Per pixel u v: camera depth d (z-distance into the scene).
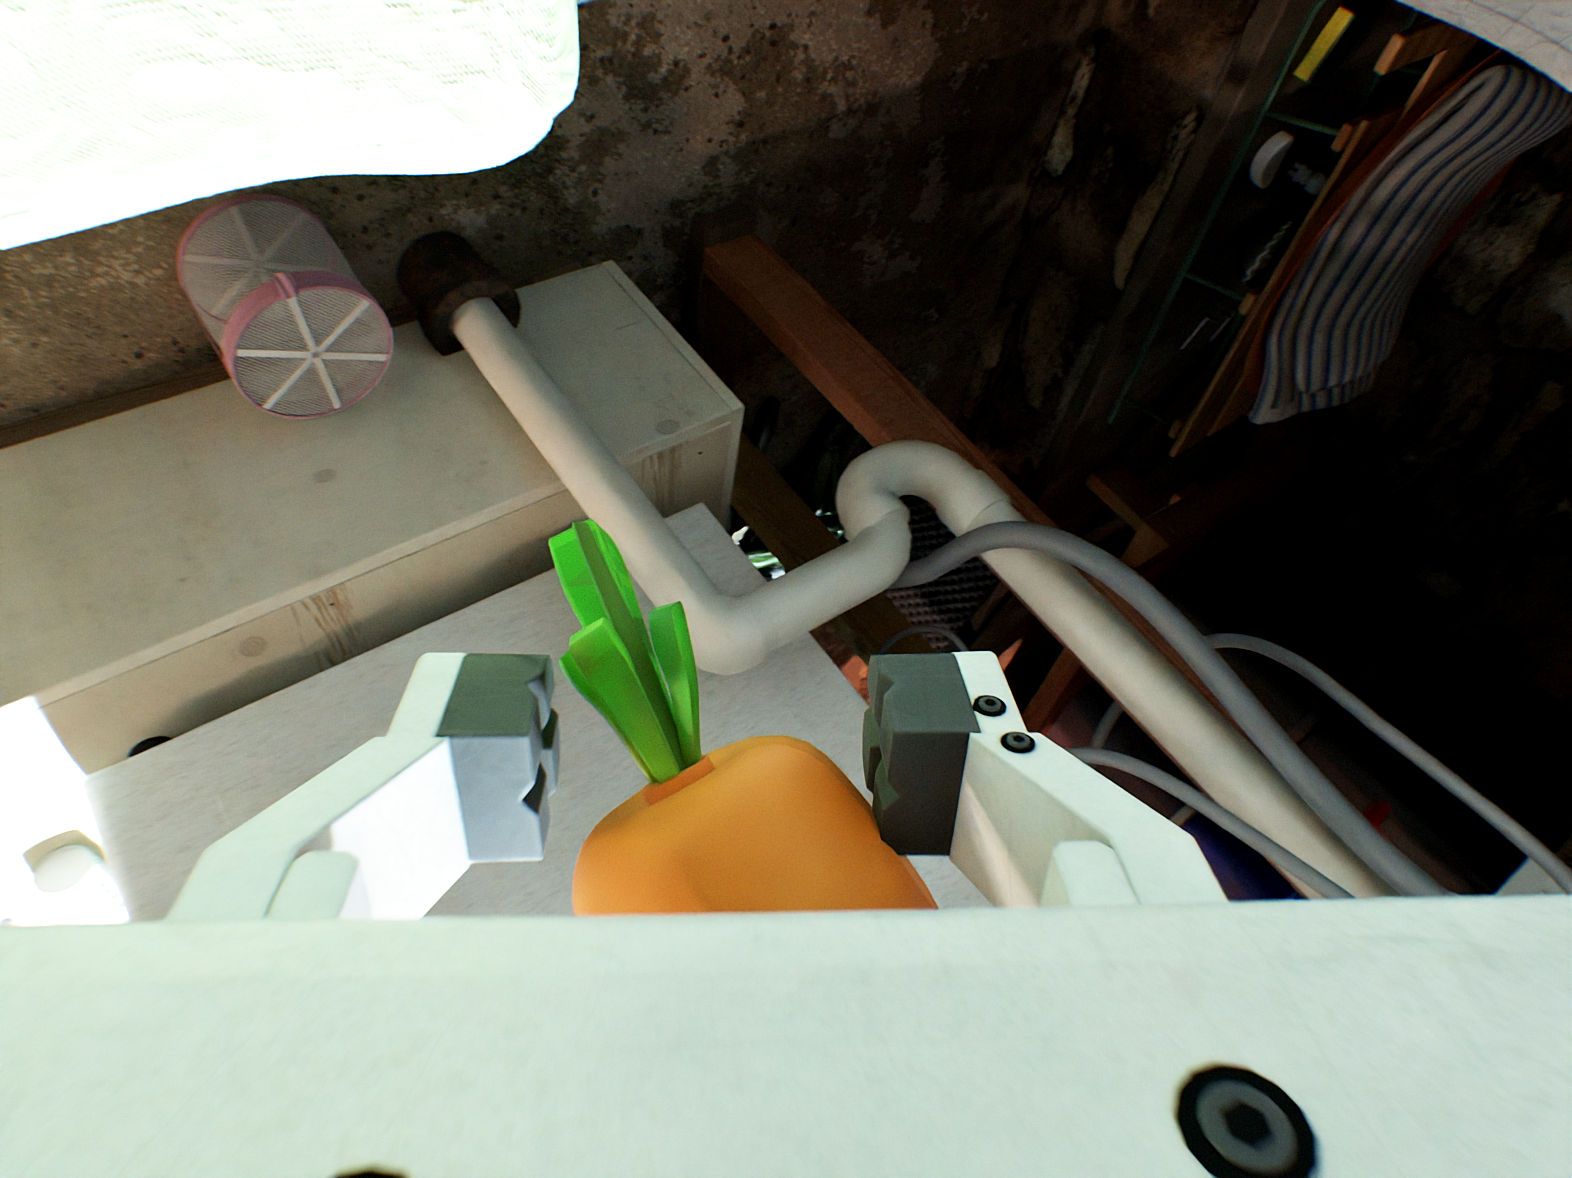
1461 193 1.560
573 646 0.112
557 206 1.285
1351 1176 0.060
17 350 1.015
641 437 1.166
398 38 0.238
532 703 0.110
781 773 0.112
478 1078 0.063
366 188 1.115
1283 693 2.029
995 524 1.050
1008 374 2.171
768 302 1.383
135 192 0.245
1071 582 1.038
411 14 0.235
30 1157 0.058
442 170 0.271
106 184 0.235
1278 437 2.490
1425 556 2.652
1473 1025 0.069
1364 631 2.141
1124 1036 0.067
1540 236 2.159
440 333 1.175
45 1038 0.064
